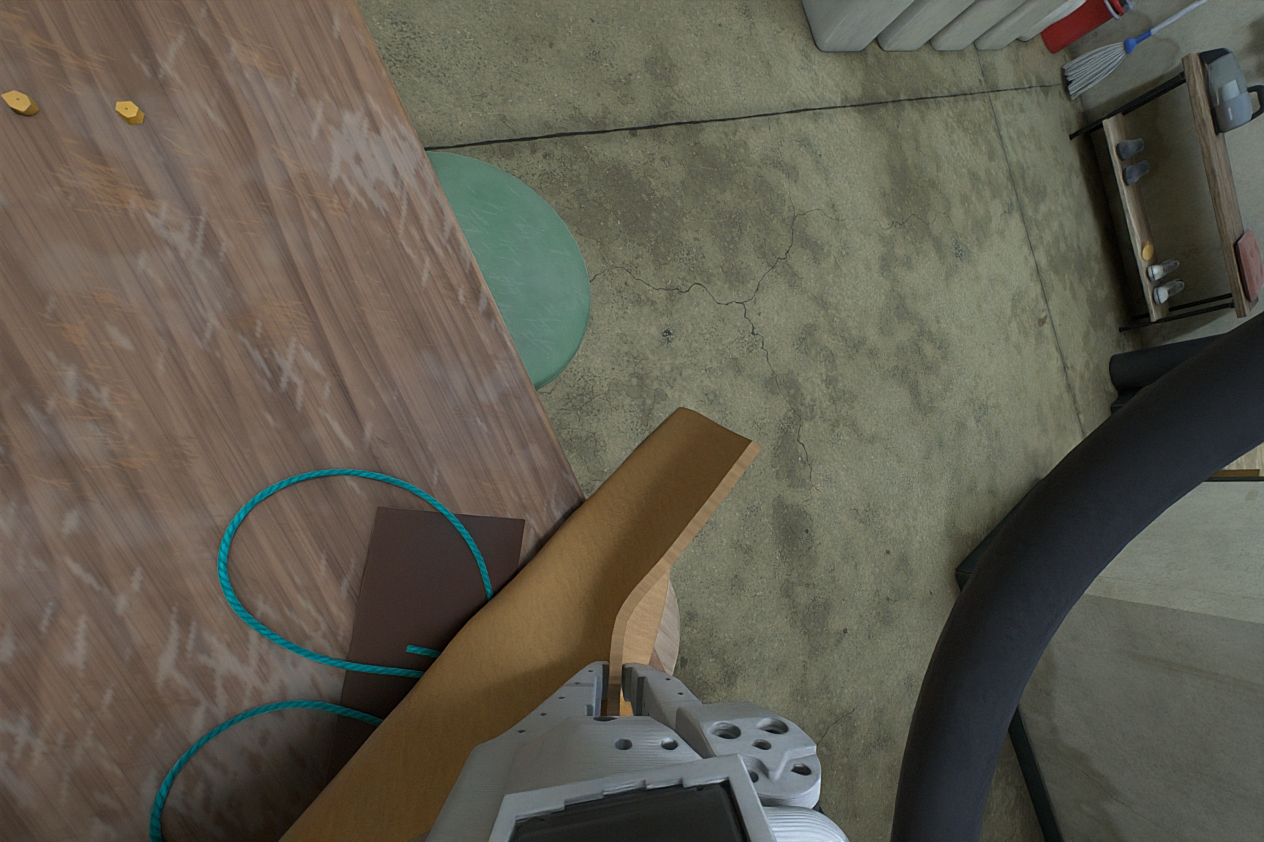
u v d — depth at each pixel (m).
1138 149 2.245
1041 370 2.046
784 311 1.321
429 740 0.144
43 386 0.167
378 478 0.212
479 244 0.511
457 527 0.220
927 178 1.711
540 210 0.549
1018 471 1.894
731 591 1.171
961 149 1.840
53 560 0.165
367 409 0.214
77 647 0.167
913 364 1.598
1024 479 1.914
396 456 0.218
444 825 0.067
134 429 0.177
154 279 0.182
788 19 1.406
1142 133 2.343
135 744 0.172
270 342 0.199
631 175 1.108
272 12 0.206
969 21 1.672
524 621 0.180
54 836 0.161
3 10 0.168
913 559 1.530
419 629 0.212
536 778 0.072
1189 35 2.111
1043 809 1.752
